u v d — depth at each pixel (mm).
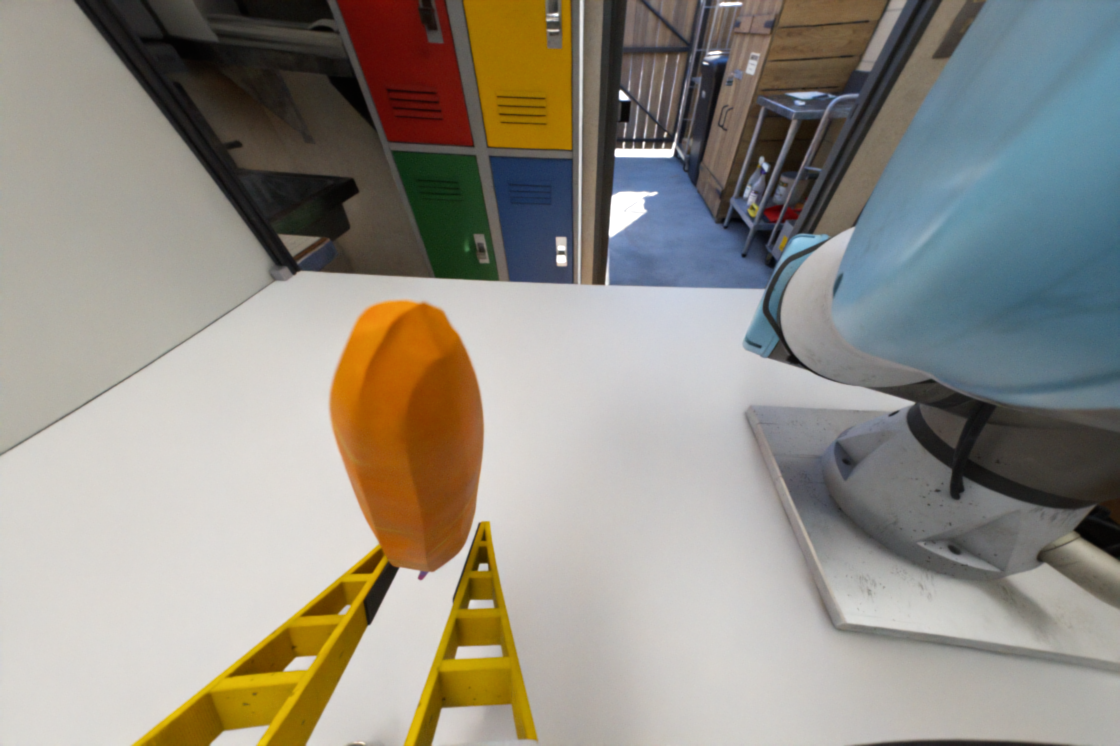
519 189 1136
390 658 242
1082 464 200
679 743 216
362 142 1341
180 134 473
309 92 1253
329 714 225
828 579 264
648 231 3095
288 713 91
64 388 388
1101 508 303
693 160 3962
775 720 224
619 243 2913
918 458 255
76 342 393
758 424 367
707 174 3434
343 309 539
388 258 1667
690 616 258
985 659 250
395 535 74
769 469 342
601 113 1232
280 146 1354
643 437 372
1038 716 234
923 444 254
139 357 437
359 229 1576
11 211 360
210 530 303
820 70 2503
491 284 602
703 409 401
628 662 240
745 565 283
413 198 1178
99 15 407
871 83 1214
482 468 343
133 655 249
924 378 183
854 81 2443
